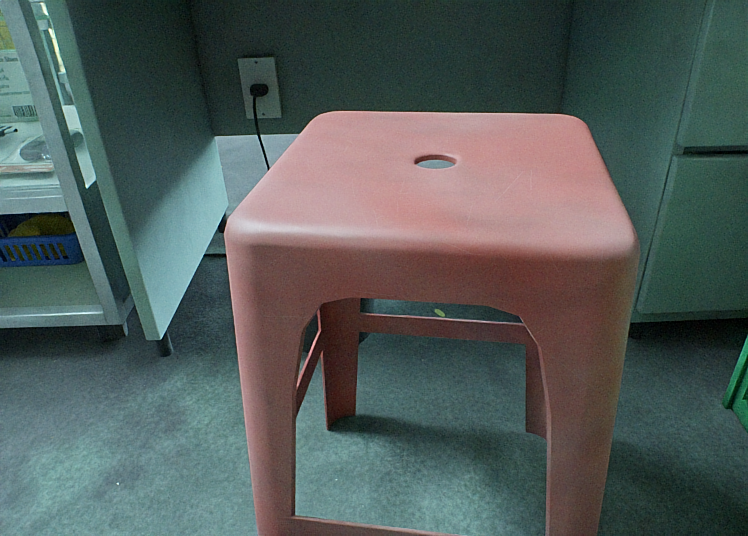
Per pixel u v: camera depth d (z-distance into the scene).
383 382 0.901
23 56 0.709
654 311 0.900
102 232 0.888
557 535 0.444
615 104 0.958
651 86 0.827
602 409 0.383
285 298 0.376
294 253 0.358
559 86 1.226
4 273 1.036
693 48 0.708
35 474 0.763
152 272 0.902
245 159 1.766
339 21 1.147
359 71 1.199
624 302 0.347
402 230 0.349
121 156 0.806
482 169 0.430
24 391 0.904
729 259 0.852
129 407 0.870
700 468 0.745
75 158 0.801
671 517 0.686
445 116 0.541
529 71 1.208
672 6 0.753
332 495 0.728
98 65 0.742
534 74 1.211
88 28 0.715
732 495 0.707
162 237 0.948
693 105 0.727
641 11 0.844
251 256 0.364
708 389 0.869
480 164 0.439
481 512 0.702
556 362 0.368
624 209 0.371
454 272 0.348
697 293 0.883
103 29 0.756
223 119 1.245
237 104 1.229
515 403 0.856
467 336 0.720
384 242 0.347
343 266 0.357
